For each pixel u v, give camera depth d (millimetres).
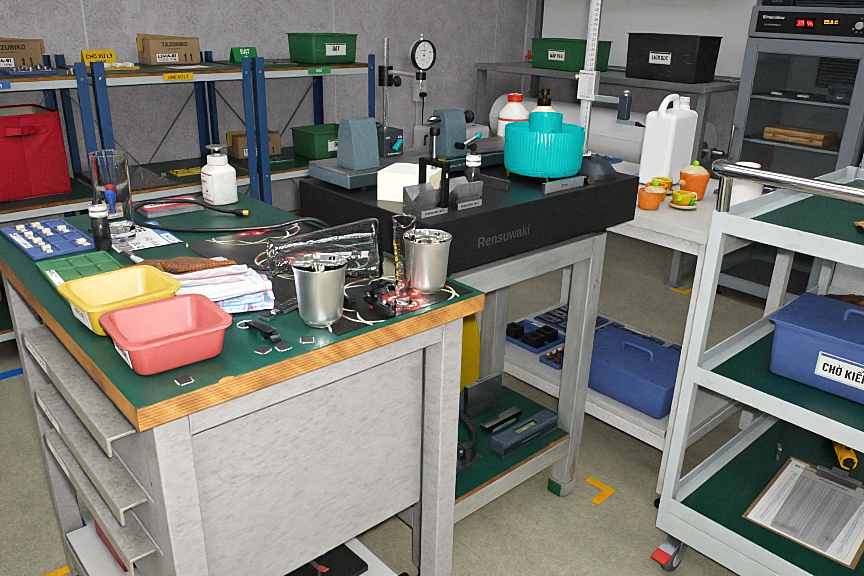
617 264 3562
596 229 1482
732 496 1575
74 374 904
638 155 3349
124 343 722
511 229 1289
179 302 838
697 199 1757
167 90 2911
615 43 3743
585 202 1425
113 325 762
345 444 993
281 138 3343
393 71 1392
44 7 2517
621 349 1917
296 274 848
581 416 1752
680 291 3231
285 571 986
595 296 1626
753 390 1319
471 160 1297
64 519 1409
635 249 3802
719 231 1295
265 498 921
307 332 864
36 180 2360
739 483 1620
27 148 2311
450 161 1471
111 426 795
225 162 1391
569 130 1472
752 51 2798
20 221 2676
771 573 1378
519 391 2332
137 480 851
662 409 1762
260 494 913
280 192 3428
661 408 1760
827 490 1597
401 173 1252
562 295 2476
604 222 1495
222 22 2982
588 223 1455
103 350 802
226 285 946
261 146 2780
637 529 1714
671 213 1638
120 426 796
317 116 3428
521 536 1681
